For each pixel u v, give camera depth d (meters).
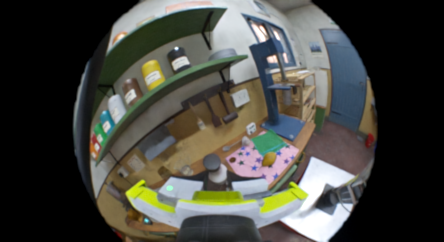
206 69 0.300
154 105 0.372
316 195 0.162
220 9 0.131
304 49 0.747
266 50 0.300
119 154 0.292
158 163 0.473
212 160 0.100
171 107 0.422
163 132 0.389
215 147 0.633
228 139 0.659
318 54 0.542
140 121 0.352
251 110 0.663
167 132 0.403
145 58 0.239
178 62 0.234
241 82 0.550
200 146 0.578
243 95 0.550
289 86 0.360
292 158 0.331
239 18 0.319
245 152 0.505
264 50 0.309
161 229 0.144
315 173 0.253
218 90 0.462
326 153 0.685
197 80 0.435
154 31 0.115
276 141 0.461
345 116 0.529
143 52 0.192
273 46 0.251
